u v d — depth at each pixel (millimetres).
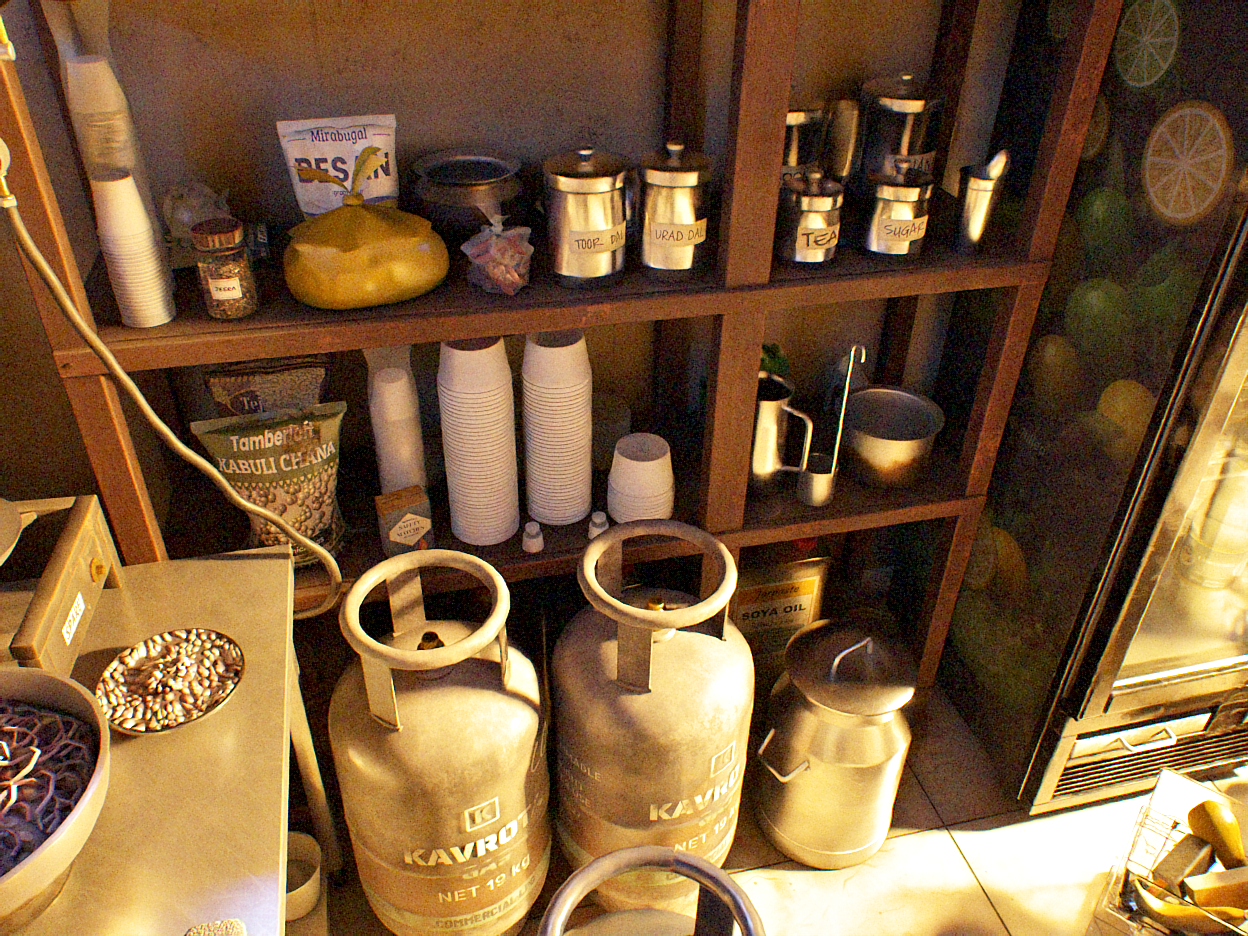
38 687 1064
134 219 1268
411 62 1569
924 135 1650
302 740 1629
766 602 1998
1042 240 1566
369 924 1802
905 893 1872
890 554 2471
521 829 1575
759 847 1947
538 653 1923
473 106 1630
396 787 1422
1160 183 1427
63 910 993
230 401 1671
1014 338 1663
